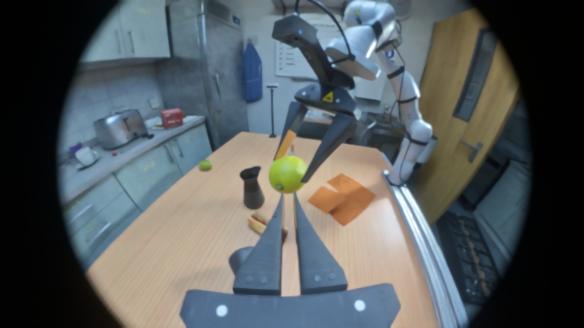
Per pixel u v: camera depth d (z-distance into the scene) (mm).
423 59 1088
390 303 57
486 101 532
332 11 1048
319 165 239
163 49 779
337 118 212
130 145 601
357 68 185
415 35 987
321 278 82
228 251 392
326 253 102
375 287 67
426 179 1106
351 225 498
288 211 547
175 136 879
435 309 223
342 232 474
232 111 1378
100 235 397
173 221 449
